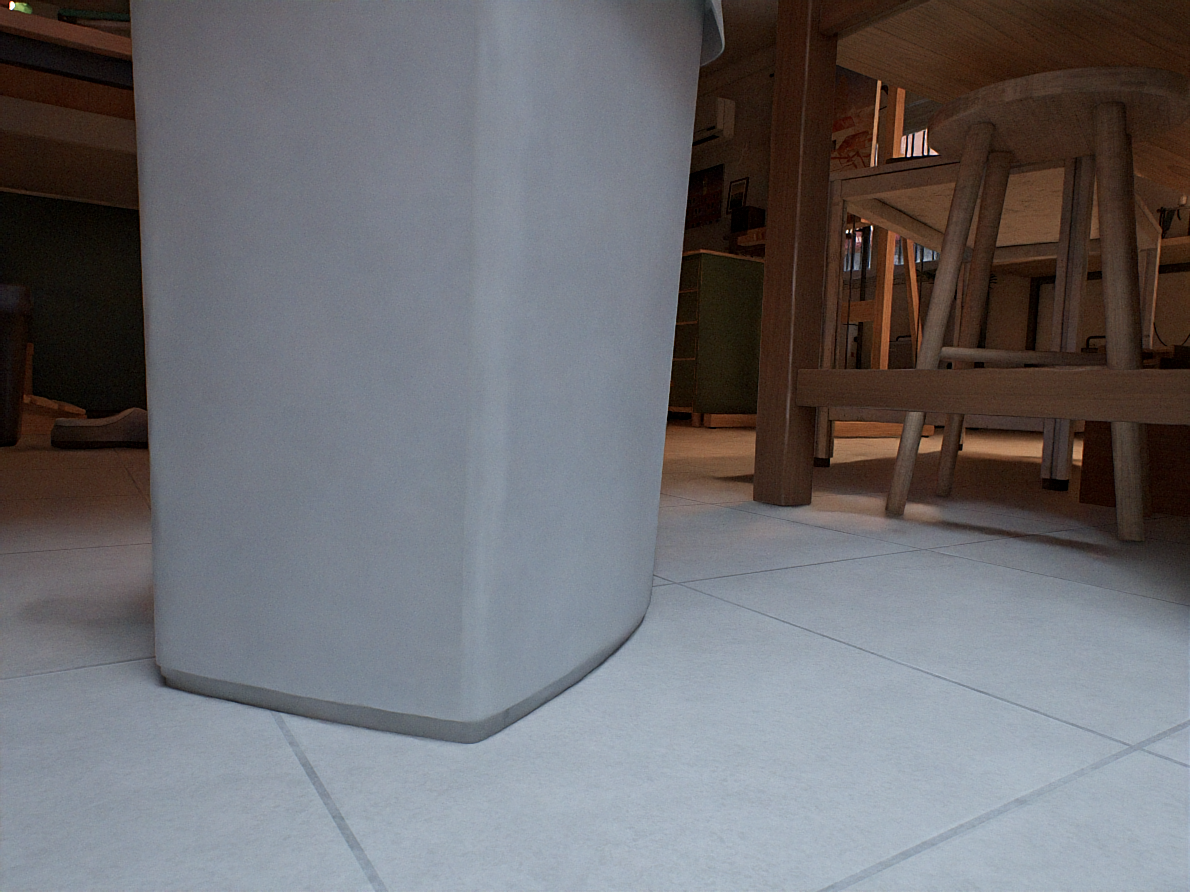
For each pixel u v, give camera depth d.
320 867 0.256
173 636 0.388
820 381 1.056
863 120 2.934
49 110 1.730
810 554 0.778
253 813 0.286
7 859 0.257
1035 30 1.040
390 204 0.326
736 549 0.789
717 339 3.389
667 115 0.443
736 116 6.284
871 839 0.283
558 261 0.350
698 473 1.495
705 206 6.568
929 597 0.628
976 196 1.037
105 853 0.261
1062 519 1.073
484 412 0.326
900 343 4.758
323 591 0.353
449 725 0.344
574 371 0.372
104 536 0.750
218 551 0.372
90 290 2.424
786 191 1.083
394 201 0.325
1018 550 0.839
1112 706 0.417
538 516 0.359
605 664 0.450
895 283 5.052
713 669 0.448
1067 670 0.470
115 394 2.479
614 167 0.385
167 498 0.381
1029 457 2.232
